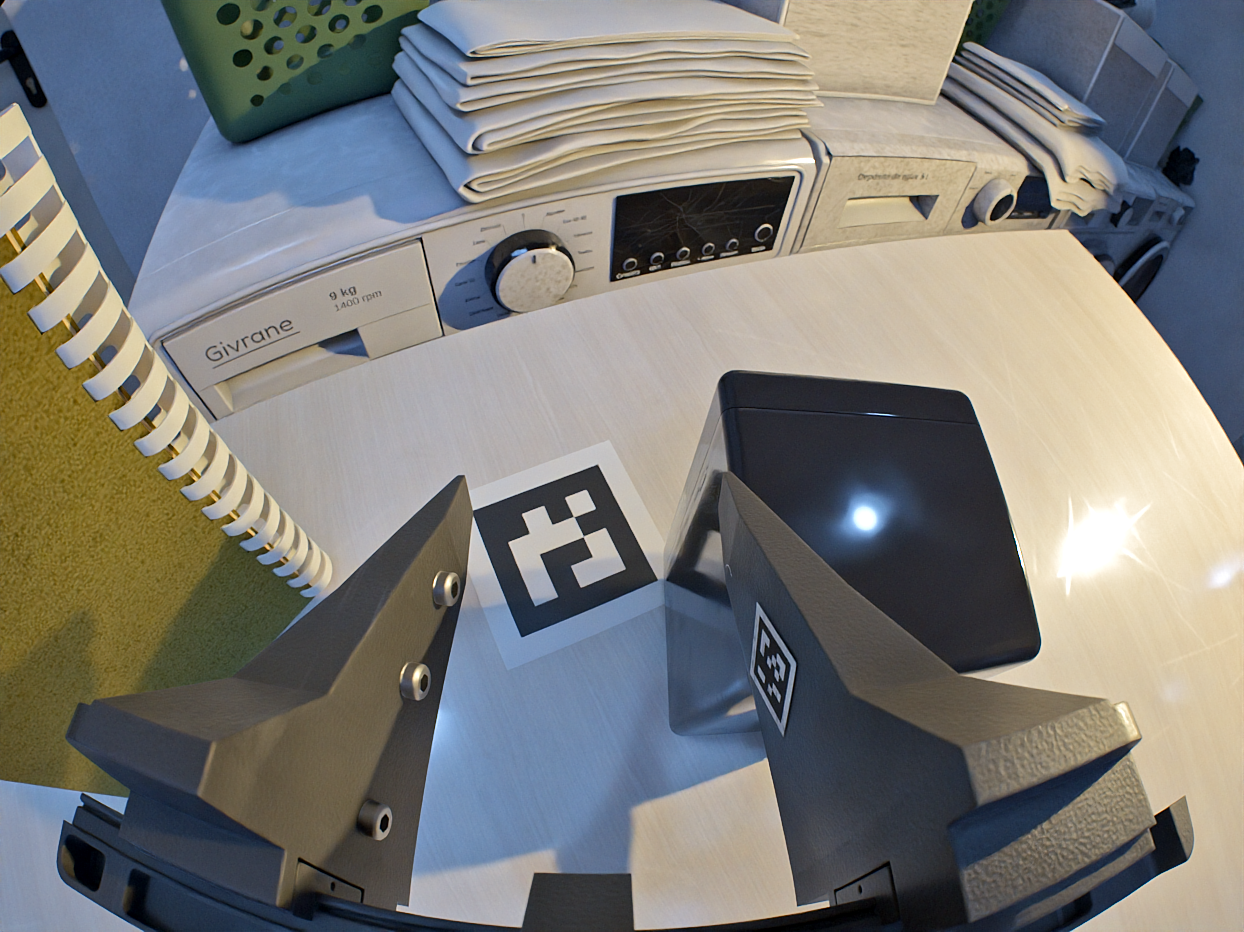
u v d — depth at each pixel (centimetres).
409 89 39.0
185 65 50.9
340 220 32.8
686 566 19.6
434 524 9.2
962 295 40.1
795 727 7.7
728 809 20.8
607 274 46.2
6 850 11.1
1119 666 24.6
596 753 21.7
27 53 28.1
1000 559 13.0
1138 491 31.9
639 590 25.6
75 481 9.8
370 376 30.5
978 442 15.0
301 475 26.9
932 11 43.2
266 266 31.3
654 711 22.9
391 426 28.9
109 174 56.1
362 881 5.8
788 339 34.7
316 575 24.3
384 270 35.5
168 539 14.1
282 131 41.0
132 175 60.0
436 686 9.2
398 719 7.7
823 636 6.9
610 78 32.8
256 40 30.2
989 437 32.5
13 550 8.0
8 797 12.9
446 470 27.9
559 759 21.4
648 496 28.1
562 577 25.6
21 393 7.1
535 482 27.9
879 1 40.7
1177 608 26.8
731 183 42.3
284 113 39.2
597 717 22.5
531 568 25.7
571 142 33.5
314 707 5.5
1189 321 114.8
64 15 28.3
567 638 24.2
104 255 74.0
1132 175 74.5
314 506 26.1
